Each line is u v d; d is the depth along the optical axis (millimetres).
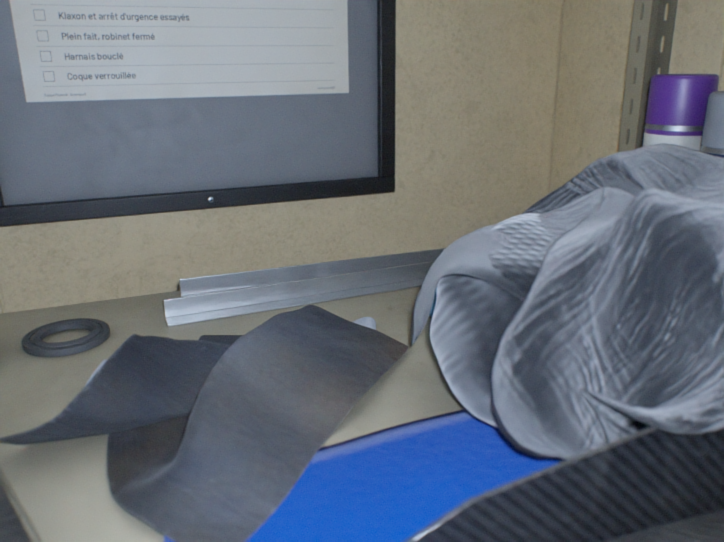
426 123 991
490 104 1022
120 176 846
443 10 949
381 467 379
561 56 1038
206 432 365
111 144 831
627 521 315
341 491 358
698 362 323
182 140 861
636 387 343
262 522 332
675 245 320
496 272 365
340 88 918
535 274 354
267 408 420
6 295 844
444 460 385
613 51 930
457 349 392
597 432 330
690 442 312
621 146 844
